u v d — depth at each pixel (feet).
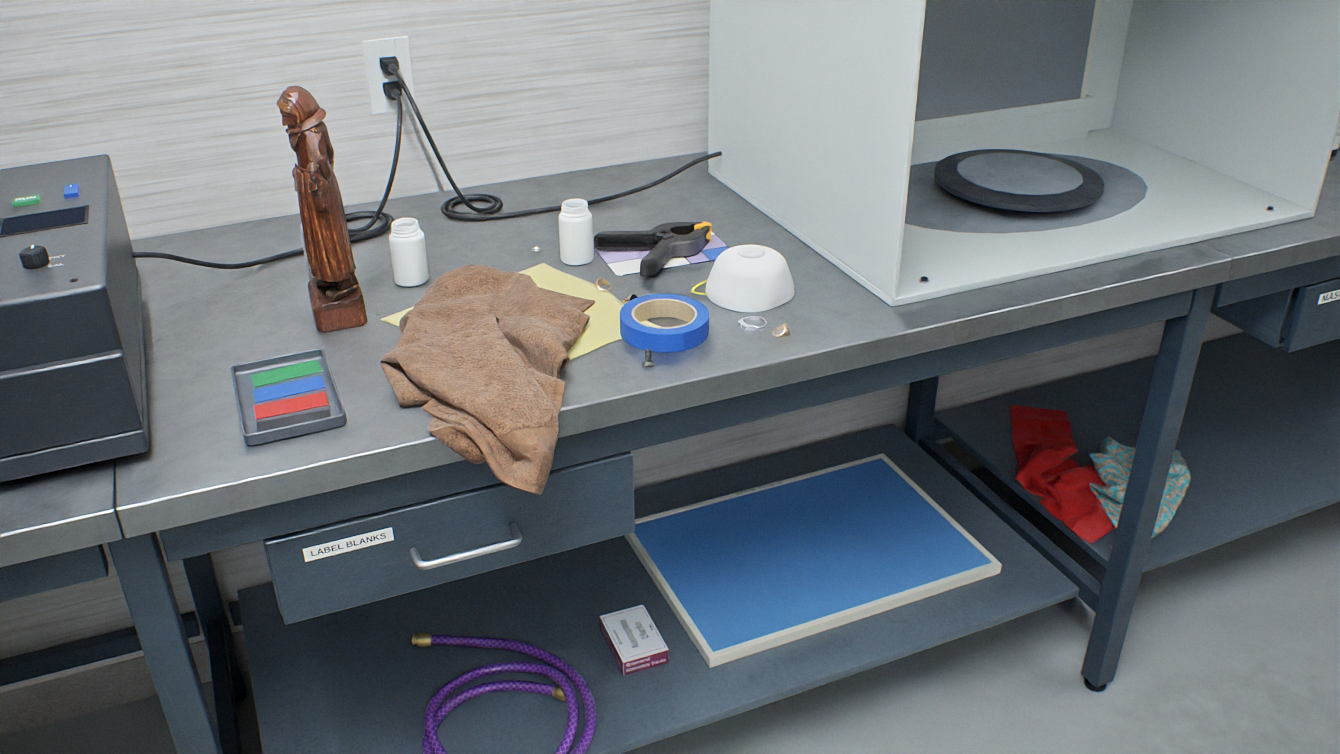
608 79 6.248
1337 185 6.188
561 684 5.842
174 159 5.517
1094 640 6.743
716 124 6.121
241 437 4.004
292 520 4.030
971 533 7.108
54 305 3.547
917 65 4.353
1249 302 6.191
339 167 5.871
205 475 3.799
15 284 3.594
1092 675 6.825
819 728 6.654
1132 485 6.175
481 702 5.893
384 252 5.419
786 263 4.928
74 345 3.630
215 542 3.945
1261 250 5.398
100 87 5.231
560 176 6.319
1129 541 6.287
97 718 6.713
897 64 4.454
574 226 5.162
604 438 4.424
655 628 6.233
